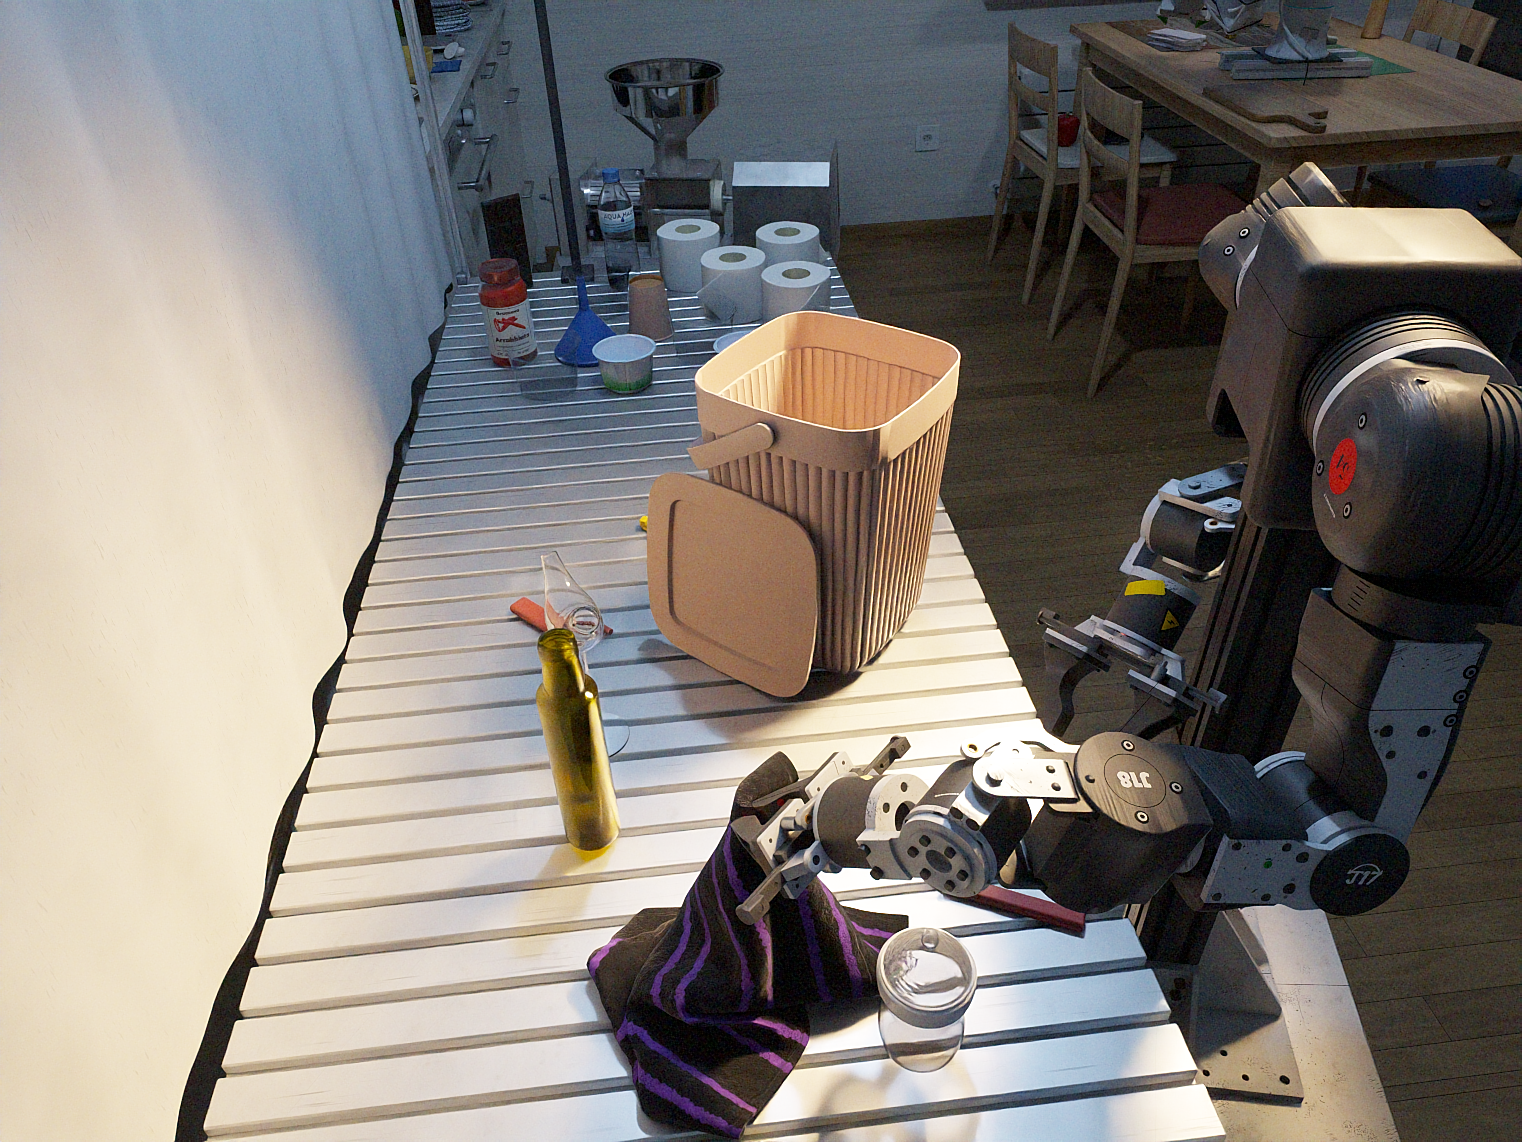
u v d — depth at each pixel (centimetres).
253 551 97.0
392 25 169.7
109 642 69.6
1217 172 400.2
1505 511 49.1
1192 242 277.3
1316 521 56.4
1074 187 383.3
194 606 83.6
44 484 64.1
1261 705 80.0
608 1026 79.8
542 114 370.3
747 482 97.0
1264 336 64.7
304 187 118.6
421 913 87.5
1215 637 80.9
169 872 76.4
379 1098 75.3
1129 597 83.4
